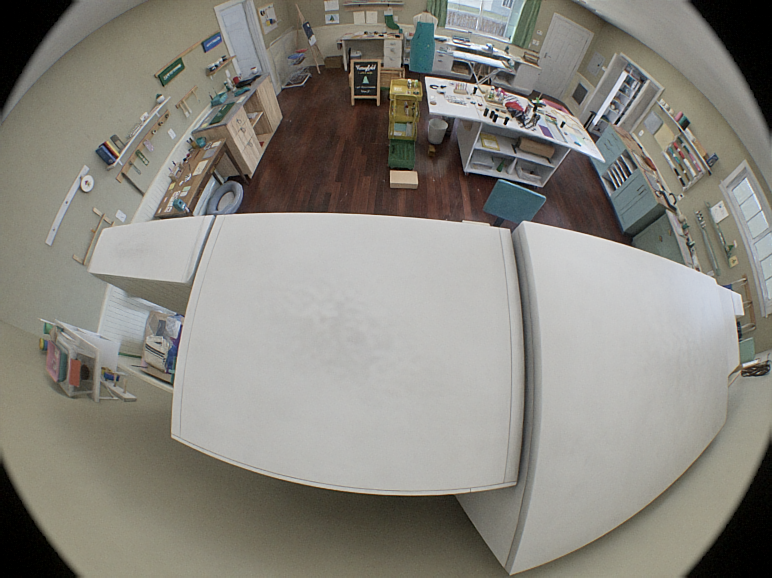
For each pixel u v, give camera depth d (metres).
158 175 1.577
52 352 0.297
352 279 0.287
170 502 0.219
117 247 0.309
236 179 2.694
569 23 1.959
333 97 3.337
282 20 2.612
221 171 2.507
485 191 2.607
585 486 0.169
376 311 0.274
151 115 1.167
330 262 0.294
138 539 0.091
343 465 0.216
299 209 2.494
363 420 0.234
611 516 0.139
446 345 0.261
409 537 0.296
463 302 0.278
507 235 0.311
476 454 0.219
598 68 2.355
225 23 1.831
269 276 0.288
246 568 0.152
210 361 0.250
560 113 2.091
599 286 0.259
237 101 1.994
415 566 0.213
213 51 1.615
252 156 2.514
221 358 0.252
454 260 0.296
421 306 0.276
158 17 0.627
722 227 0.842
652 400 0.196
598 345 0.232
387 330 0.267
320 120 3.081
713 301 0.248
